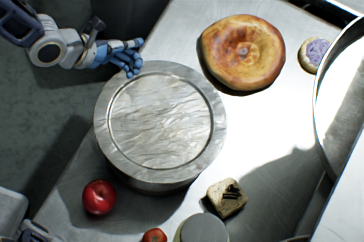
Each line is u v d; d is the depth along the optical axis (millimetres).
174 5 2345
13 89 3146
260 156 2194
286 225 2128
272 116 2241
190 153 2014
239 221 2121
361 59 1890
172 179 1978
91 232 2075
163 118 2042
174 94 2070
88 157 2150
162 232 2039
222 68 2244
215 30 2281
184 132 2033
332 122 1824
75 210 2093
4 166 3027
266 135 2218
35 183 3013
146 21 2868
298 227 1727
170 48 2292
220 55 2261
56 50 1581
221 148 2020
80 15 3293
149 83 2075
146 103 2053
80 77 3190
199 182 2151
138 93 2062
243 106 2245
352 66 1881
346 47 1897
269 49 2272
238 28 2283
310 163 2199
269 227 2122
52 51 1578
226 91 2257
